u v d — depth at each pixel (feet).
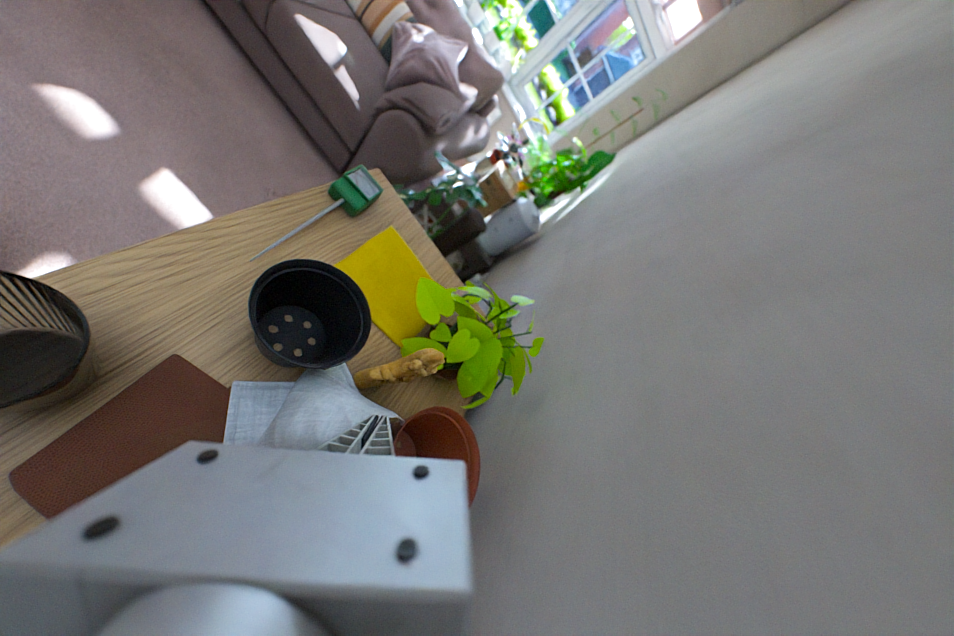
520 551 0.865
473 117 5.129
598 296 1.820
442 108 3.720
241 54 3.933
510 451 1.234
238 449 0.331
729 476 0.691
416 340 1.176
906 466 0.521
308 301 1.033
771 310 0.974
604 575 0.691
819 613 0.459
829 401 0.677
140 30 3.070
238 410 0.827
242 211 0.998
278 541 0.218
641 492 0.790
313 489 0.279
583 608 0.663
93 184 2.495
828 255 0.996
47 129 2.355
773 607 0.494
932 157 1.032
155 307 0.761
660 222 2.110
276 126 4.061
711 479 0.710
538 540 0.859
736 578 0.551
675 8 5.150
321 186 1.276
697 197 2.055
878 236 0.927
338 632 0.192
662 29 5.538
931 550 0.437
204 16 3.667
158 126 2.983
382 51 4.359
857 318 0.778
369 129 3.874
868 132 1.398
